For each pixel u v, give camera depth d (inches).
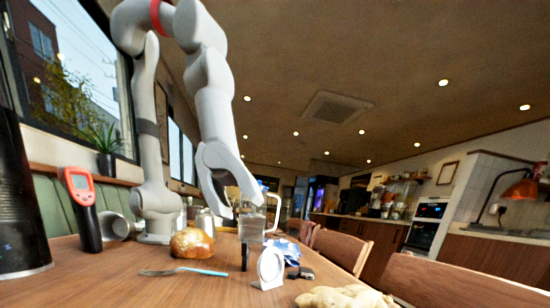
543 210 63.28
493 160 54.90
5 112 8.56
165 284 11.10
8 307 7.47
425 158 95.09
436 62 62.19
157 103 75.45
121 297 9.18
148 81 17.29
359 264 25.47
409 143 125.28
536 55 55.52
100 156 45.23
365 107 89.87
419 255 71.30
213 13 55.70
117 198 48.39
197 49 12.79
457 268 14.71
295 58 68.12
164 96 81.26
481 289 13.06
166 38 66.82
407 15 49.47
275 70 75.31
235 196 249.53
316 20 53.81
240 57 71.02
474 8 46.02
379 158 162.16
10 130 8.79
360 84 76.85
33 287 9.04
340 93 84.05
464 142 78.61
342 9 50.09
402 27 52.63
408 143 125.48
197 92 12.94
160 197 19.10
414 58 61.79
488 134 70.81
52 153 36.10
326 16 52.37
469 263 53.89
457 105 81.79
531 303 10.73
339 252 31.47
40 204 29.79
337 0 48.16
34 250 10.20
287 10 52.15
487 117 87.29
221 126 13.08
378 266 89.83
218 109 12.95
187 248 15.65
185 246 15.58
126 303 8.75
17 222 9.38
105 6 43.09
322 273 17.16
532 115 81.86
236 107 108.18
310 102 93.35
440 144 120.81
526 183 48.41
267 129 132.83
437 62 62.15
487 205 59.47
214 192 13.85
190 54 13.24
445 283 15.23
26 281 9.48
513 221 62.93
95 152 46.44
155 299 9.39
